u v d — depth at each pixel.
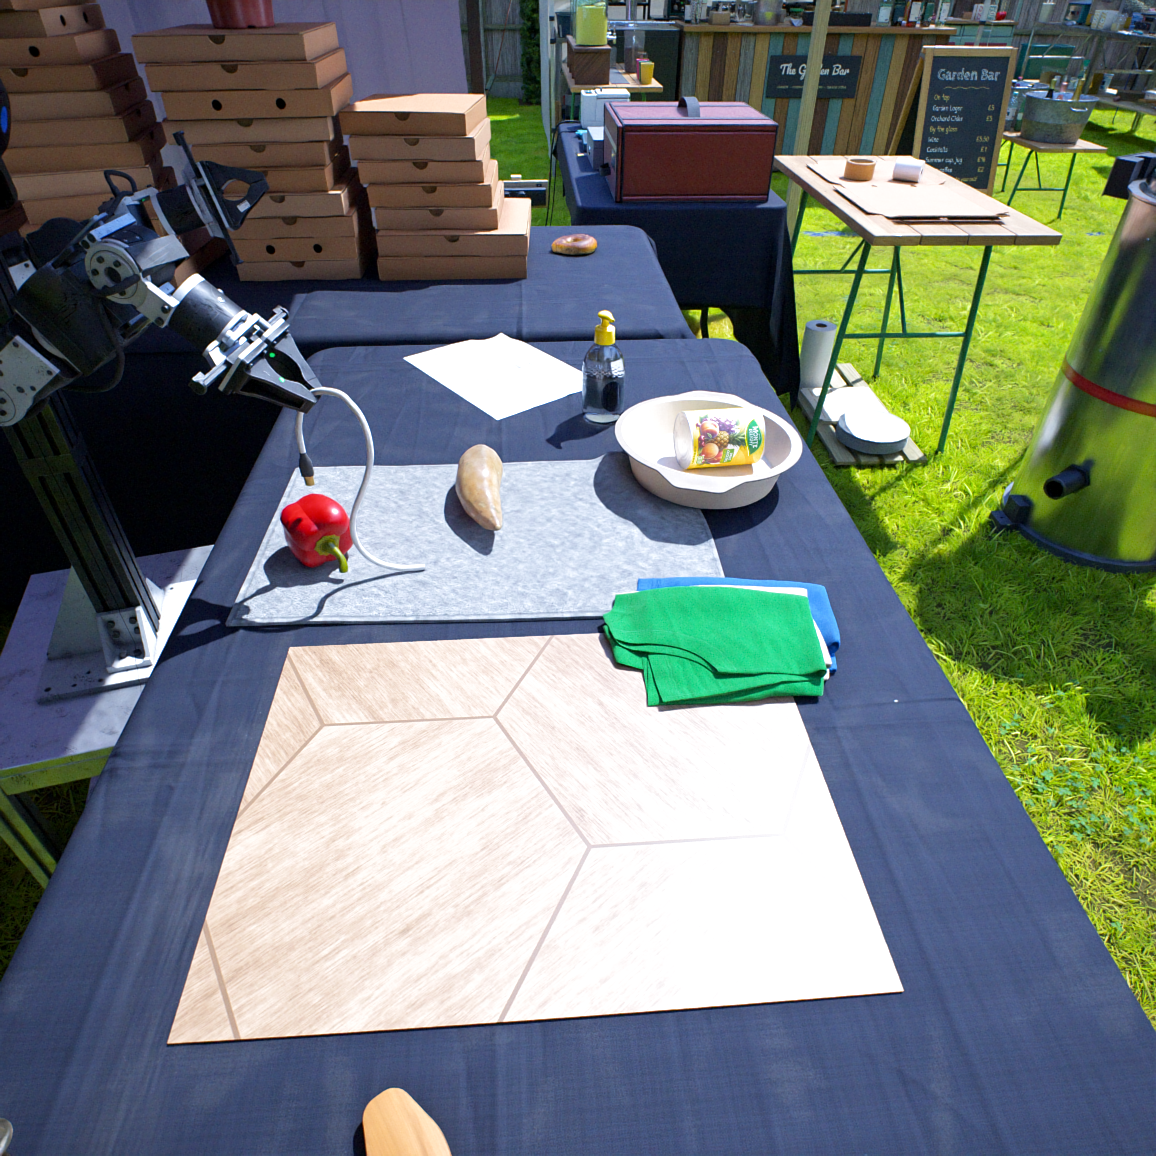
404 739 0.701
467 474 0.956
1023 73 8.356
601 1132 0.468
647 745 0.697
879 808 0.649
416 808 0.644
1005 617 1.953
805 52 5.426
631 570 0.892
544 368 1.332
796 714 0.726
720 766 0.679
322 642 0.803
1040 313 3.603
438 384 1.283
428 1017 0.517
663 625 0.792
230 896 0.583
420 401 1.235
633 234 1.981
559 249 1.839
